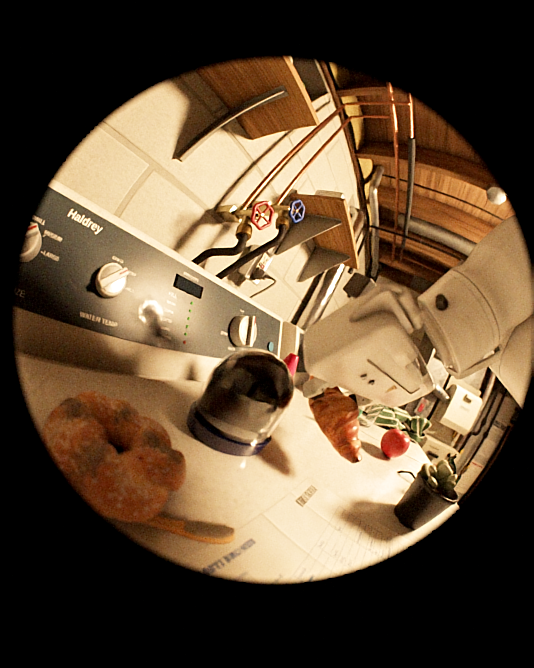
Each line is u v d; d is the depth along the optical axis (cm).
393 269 181.9
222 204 39.8
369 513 9.6
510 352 6.7
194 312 27.9
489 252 6.9
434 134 36.8
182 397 18.0
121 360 16.8
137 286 18.8
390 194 95.2
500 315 6.2
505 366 7.2
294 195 53.6
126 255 16.9
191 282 27.1
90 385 9.5
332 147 57.4
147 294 20.2
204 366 29.6
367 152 66.1
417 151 50.7
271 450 16.9
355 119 49.5
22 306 5.6
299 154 47.5
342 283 135.7
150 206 26.7
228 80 14.4
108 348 15.1
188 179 29.6
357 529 7.5
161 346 22.1
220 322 33.3
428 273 138.2
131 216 24.6
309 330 14.1
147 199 25.3
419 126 38.5
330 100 38.9
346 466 18.3
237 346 37.5
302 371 61.9
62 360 9.9
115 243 15.2
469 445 65.2
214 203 38.0
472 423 61.5
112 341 15.7
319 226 57.3
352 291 17.6
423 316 12.5
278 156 42.5
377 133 59.5
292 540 6.1
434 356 97.8
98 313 14.0
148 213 27.1
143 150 18.5
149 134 17.0
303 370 62.9
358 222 90.9
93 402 6.6
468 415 65.6
